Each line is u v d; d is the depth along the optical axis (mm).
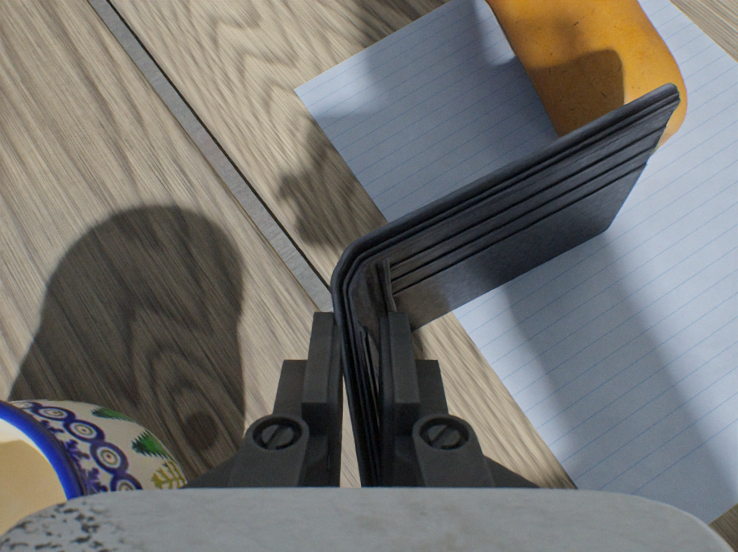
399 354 138
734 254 241
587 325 237
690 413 223
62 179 285
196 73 299
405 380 129
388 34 295
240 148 281
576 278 244
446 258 189
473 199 165
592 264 246
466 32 291
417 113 278
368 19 300
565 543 77
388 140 275
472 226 179
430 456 112
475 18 293
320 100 286
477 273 216
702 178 254
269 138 281
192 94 295
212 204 272
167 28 310
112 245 270
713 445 218
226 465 118
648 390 227
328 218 264
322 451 121
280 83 292
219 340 250
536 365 234
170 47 306
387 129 277
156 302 259
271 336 248
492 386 233
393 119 278
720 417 221
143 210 275
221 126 286
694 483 214
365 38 296
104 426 184
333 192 269
